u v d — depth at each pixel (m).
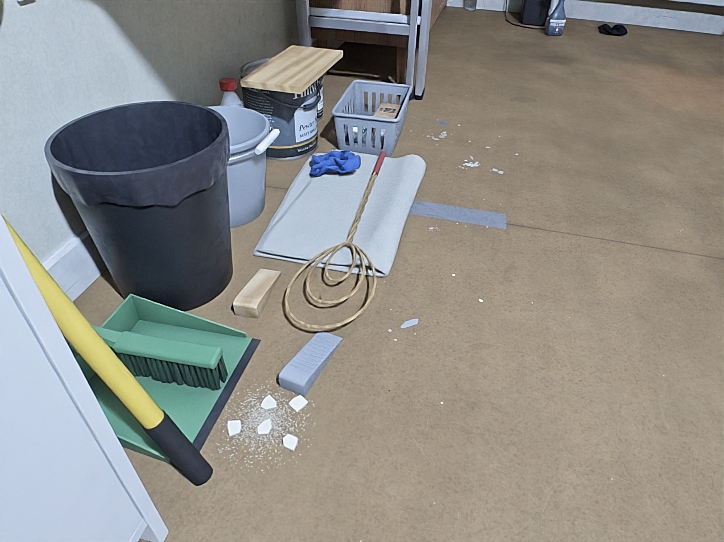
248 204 1.013
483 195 1.162
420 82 1.571
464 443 0.658
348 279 0.913
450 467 0.631
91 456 0.400
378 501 0.594
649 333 0.825
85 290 0.869
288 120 1.205
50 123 0.749
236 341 0.784
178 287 0.793
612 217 1.105
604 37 2.388
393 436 0.663
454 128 1.459
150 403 0.530
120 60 0.871
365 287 0.897
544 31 2.430
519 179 1.228
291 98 1.175
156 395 0.700
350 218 1.034
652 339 0.815
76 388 0.370
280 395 0.710
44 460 0.349
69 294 0.835
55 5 0.715
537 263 0.966
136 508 0.483
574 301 0.883
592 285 0.919
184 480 0.606
